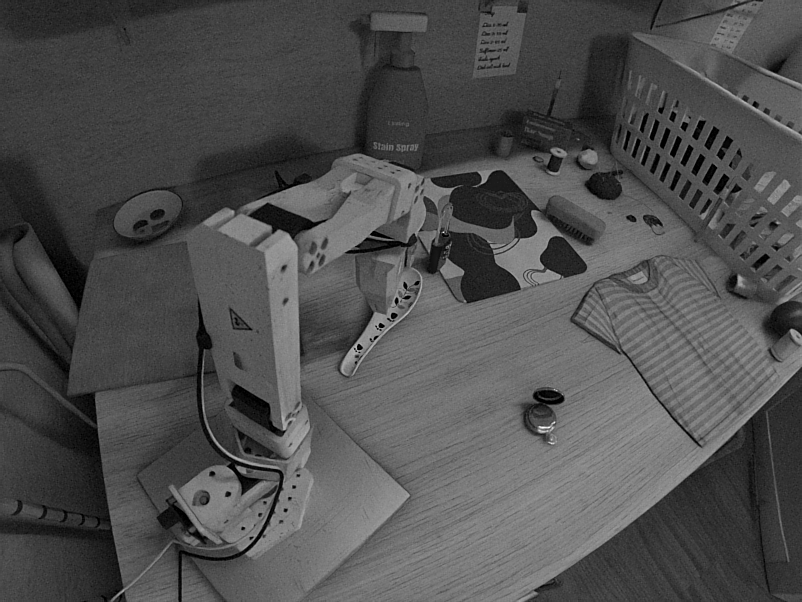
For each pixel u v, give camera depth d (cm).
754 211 56.7
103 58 46.4
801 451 116.0
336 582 33.5
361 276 38.2
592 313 54.6
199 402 25.3
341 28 59.2
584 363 50.1
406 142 67.4
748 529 119.8
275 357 22.8
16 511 29.4
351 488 37.7
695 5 80.5
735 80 77.0
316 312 52.0
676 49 75.5
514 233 63.6
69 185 56.4
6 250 41.7
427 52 68.2
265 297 19.9
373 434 42.8
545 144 79.9
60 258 63.9
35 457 42.5
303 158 72.7
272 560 32.9
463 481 40.3
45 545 37.9
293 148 71.7
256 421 29.2
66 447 51.9
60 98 46.9
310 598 32.4
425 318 52.6
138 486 36.7
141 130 56.8
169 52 50.5
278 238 19.8
